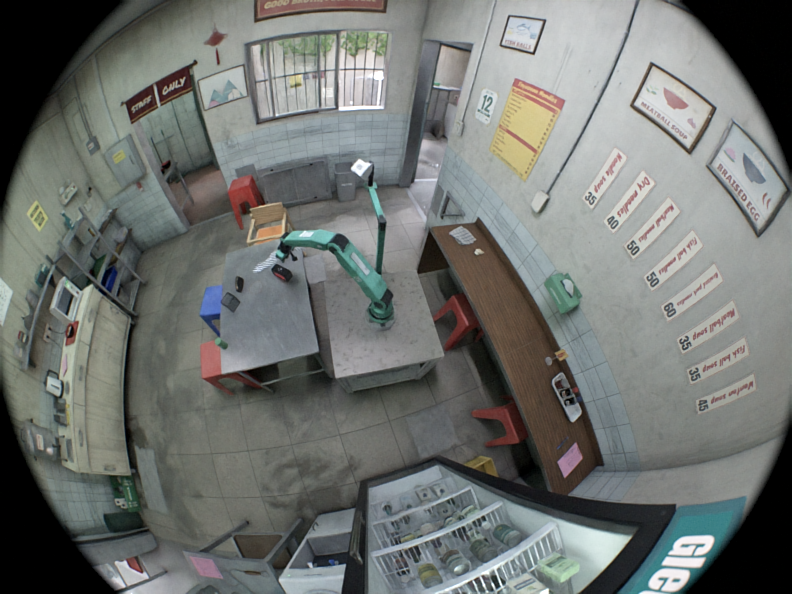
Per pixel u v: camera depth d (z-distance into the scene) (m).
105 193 1.035
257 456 1.315
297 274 1.357
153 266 1.971
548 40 0.516
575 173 0.835
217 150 1.723
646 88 0.272
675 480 0.285
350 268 0.932
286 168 2.291
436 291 2.292
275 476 1.264
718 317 0.282
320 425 1.544
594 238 0.855
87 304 0.773
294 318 1.211
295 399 1.613
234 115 1.500
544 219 1.131
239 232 2.399
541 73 0.697
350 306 1.308
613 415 0.820
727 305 0.238
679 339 0.474
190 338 1.668
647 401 0.620
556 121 0.793
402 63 1.638
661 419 0.520
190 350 1.612
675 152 0.313
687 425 0.364
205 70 0.900
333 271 2.263
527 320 1.348
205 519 0.855
